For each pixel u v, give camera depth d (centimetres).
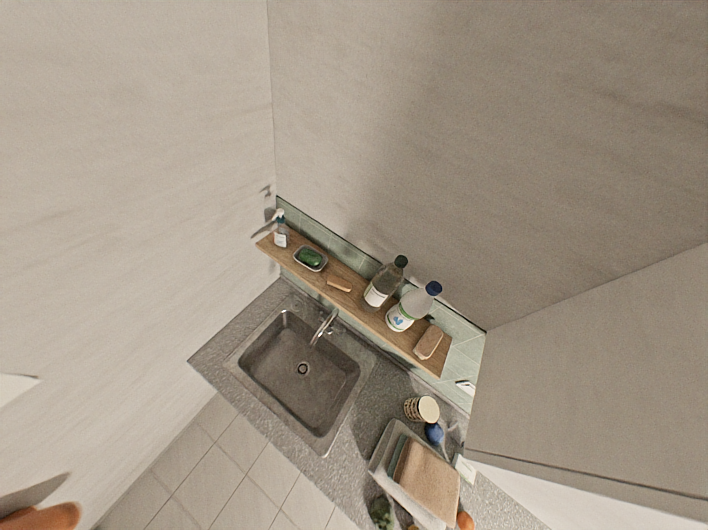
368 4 35.9
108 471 97.0
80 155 35.1
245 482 140.4
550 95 31.1
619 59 26.4
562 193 37.0
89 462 82.1
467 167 42.4
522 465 35.0
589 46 27.0
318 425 115.1
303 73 49.0
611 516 27.2
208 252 71.1
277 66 51.4
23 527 57.4
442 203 49.6
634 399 28.0
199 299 81.0
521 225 43.4
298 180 71.8
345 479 85.5
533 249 44.9
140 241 50.8
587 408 31.9
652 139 28.6
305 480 146.4
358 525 79.1
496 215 44.8
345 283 76.1
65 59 28.9
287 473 146.6
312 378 127.4
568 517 34.5
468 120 37.9
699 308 27.8
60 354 50.4
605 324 36.8
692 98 25.4
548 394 38.1
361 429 96.0
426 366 68.2
